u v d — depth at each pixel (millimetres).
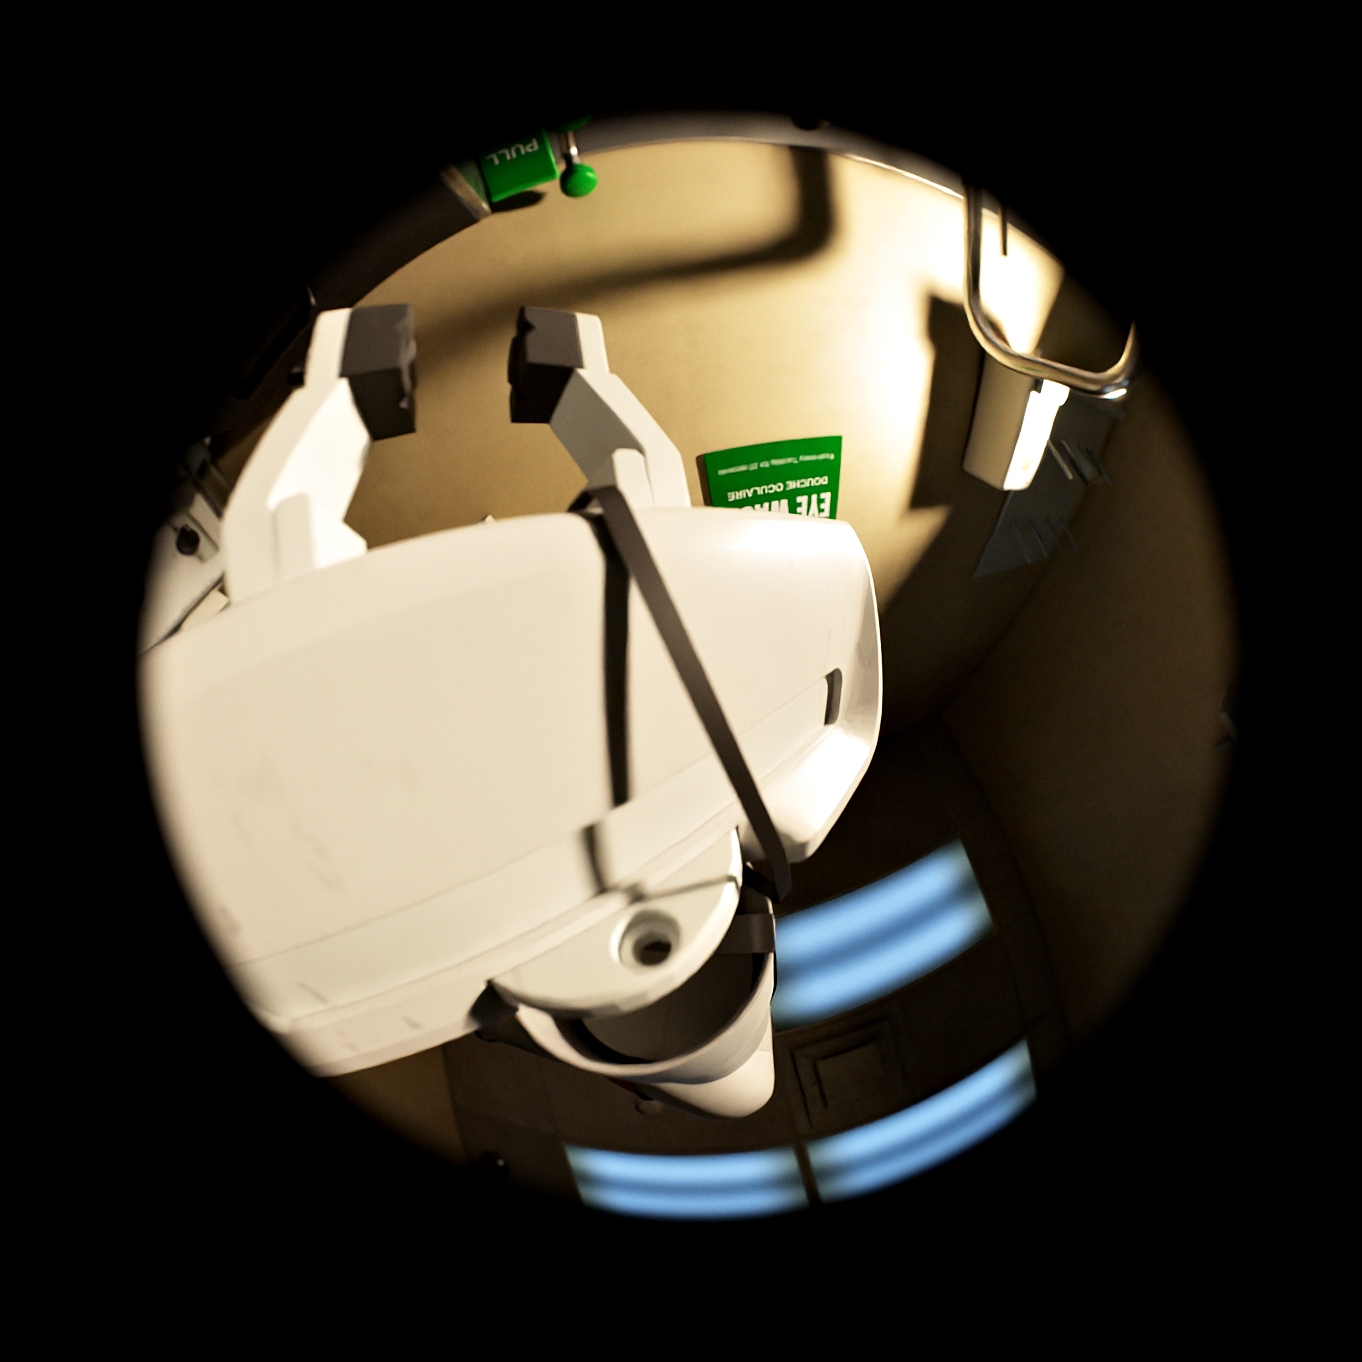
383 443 190
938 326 178
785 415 290
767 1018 68
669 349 216
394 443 196
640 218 99
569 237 102
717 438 305
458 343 151
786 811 57
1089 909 382
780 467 341
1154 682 277
